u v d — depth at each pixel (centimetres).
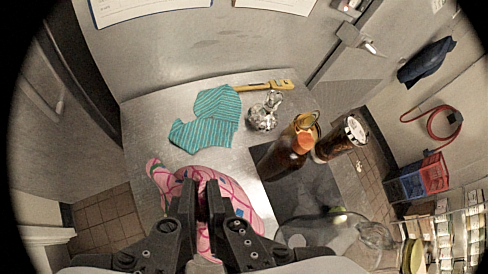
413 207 144.1
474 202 57.2
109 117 46.7
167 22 23.1
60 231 49.6
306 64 59.0
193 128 36.2
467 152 80.8
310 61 57.9
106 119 43.6
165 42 27.1
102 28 15.3
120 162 61.3
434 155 116.5
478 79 49.4
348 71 69.3
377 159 184.0
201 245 10.5
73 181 47.8
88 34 14.5
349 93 103.5
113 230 80.5
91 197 81.6
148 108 34.8
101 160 51.1
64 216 59.6
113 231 80.2
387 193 169.3
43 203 42.6
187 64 36.1
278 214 34.9
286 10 30.9
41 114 17.5
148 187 29.0
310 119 34.7
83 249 64.2
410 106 139.0
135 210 92.0
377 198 160.1
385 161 189.5
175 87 39.1
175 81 39.1
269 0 26.9
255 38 37.8
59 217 54.4
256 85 44.7
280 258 5.5
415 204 156.0
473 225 53.4
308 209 37.3
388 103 165.3
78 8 9.2
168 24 23.7
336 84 78.5
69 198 55.7
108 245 74.8
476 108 61.2
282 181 38.1
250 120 38.4
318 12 34.7
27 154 18.6
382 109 176.1
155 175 13.3
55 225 47.5
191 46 31.7
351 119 32.3
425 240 111.6
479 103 56.2
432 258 115.2
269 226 33.5
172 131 34.3
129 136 31.1
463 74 64.8
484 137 57.3
